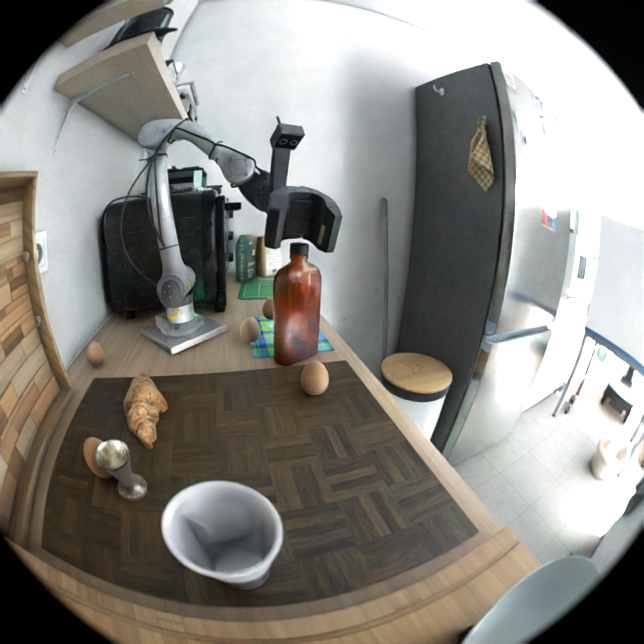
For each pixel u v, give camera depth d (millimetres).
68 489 168
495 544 135
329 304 1420
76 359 443
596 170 1743
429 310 1311
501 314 891
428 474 281
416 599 104
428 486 264
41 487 138
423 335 1370
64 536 97
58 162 279
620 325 933
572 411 1528
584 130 1067
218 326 624
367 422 375
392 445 331
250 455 306
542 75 724
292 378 472
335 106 1052
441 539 193
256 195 493
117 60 169
